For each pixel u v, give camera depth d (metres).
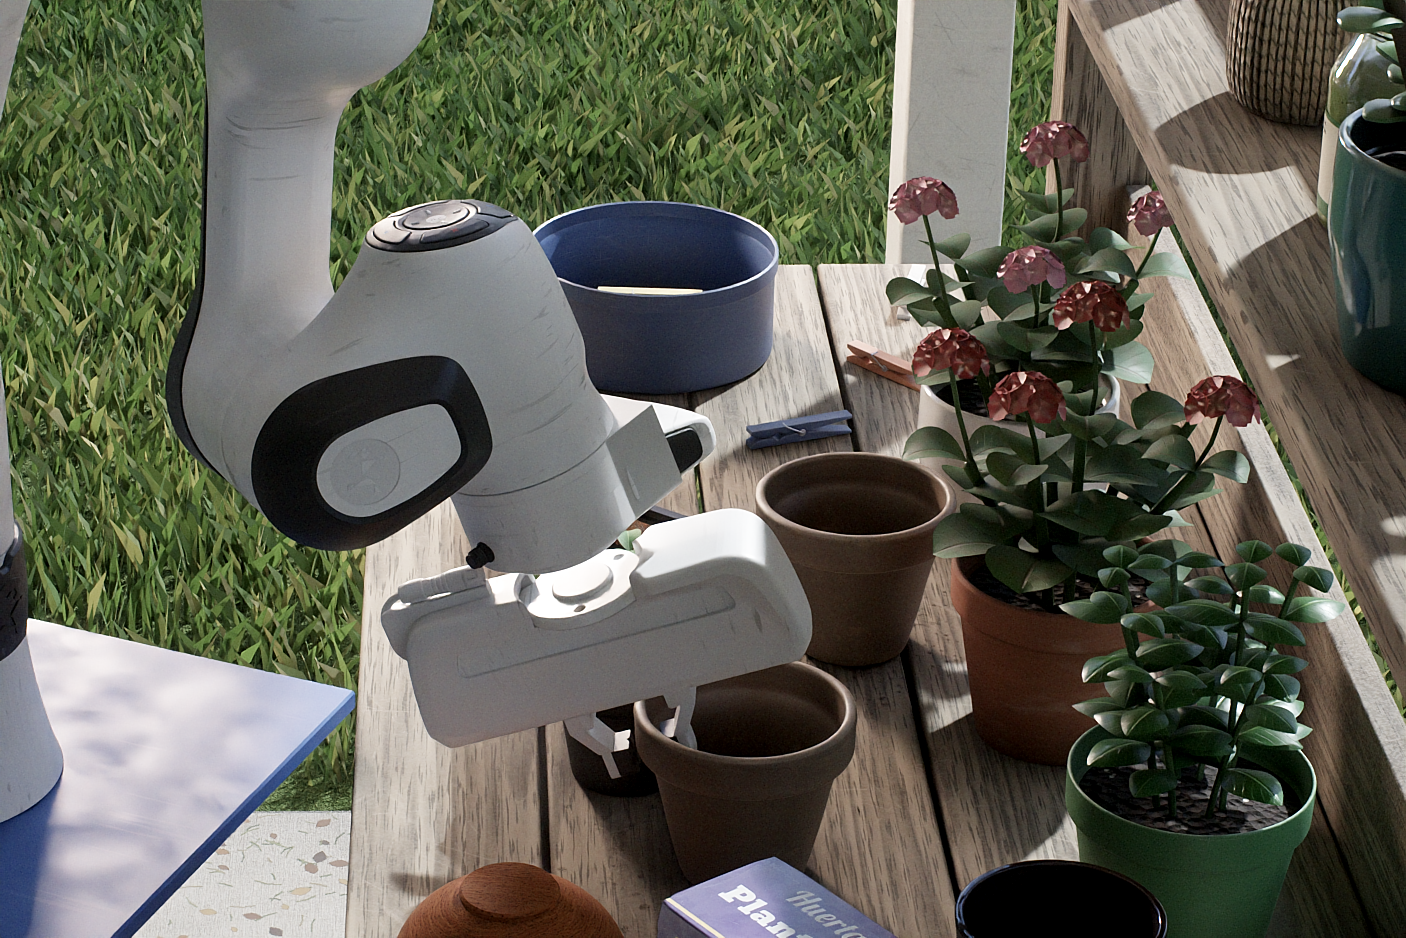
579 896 1.700
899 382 2.362
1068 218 2.123
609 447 1.665
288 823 3.408
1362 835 1.798
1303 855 1.832
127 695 1.902
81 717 1.878
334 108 1.639
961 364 1.821
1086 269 2.086
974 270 2.109
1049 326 2.043
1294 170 1.559
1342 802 1.841
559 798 1.866
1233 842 1.654
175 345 1.702
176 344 1.702
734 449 2.264
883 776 1.897
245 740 1.862
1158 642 1.664
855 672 2.001
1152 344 2.366
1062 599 1.899
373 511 1.600
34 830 1.773
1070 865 1.561
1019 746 1.907
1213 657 1.700
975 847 1.832
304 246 1.683
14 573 1.756
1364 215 1.313
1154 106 1.630
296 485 1.587
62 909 1.707
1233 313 1.424
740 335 2.342
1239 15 1.609
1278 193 1.533
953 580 1.895
